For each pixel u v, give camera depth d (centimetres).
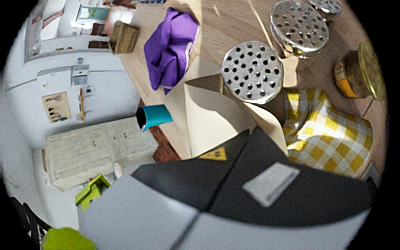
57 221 49.3
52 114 89.5
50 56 48.2
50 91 68.3
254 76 10.0
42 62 42.3
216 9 17.3
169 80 27.0
